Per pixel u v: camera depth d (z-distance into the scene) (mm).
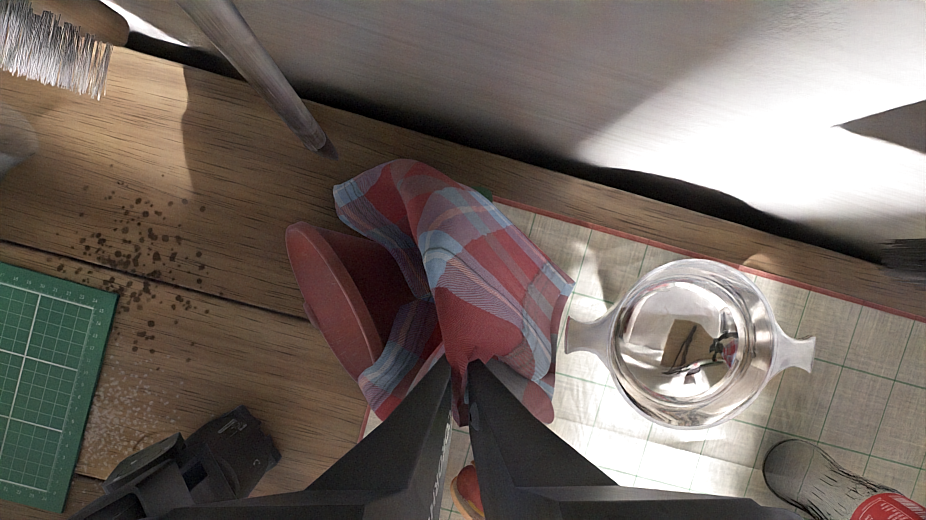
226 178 325
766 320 298
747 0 121
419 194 223
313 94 368
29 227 323
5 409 327
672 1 130
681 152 259
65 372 327
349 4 188
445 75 240
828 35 126
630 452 348
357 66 266
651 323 335
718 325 328
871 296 348
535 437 80
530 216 333
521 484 67
